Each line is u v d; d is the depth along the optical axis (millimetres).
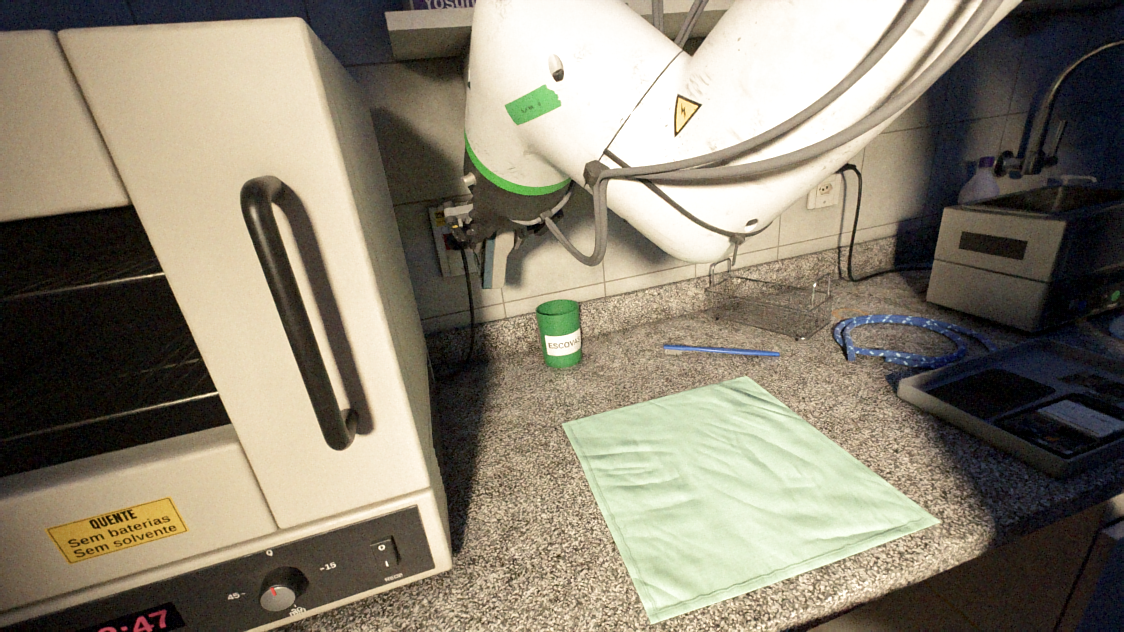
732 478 511
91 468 321
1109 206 670
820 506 463
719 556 424
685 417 623
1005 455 500
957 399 586
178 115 259
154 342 485
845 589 384
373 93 672
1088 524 591
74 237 530
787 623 372
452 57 686
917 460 507
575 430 624
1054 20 986
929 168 1023
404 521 390
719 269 950
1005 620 715
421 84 686
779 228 960
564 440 608
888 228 1047
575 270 858
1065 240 652
